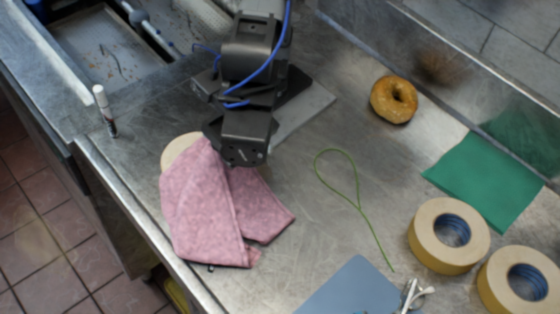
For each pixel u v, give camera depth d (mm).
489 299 789
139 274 1552
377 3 1063
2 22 1200
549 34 825
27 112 1125
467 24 940
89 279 1716
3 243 1778
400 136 1014
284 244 854
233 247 817
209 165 815
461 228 867
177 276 811
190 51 1332
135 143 967
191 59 1116
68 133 972
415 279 810
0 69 1118
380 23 1087
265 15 568
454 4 939
